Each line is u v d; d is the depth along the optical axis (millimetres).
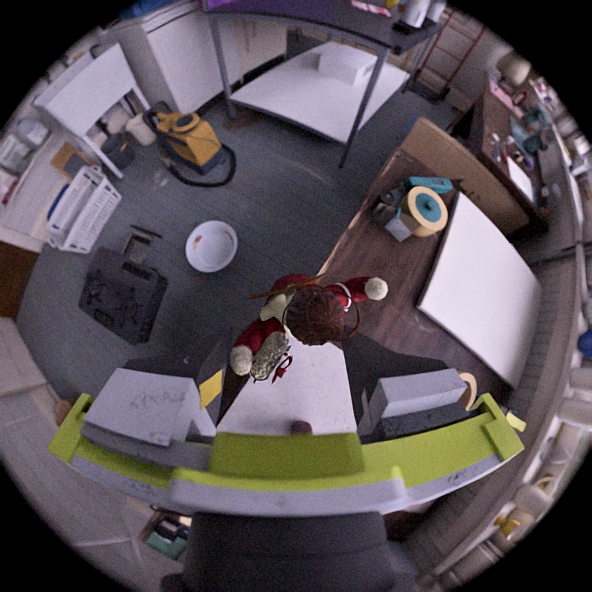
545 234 525
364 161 1281
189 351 92
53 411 905
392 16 468
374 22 427
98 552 336
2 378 604
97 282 969
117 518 632
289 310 121
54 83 396
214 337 109
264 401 398
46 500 362
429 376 71
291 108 1056
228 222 1196
